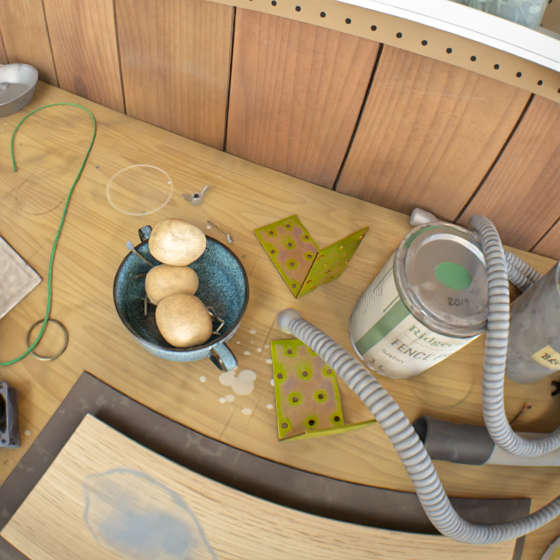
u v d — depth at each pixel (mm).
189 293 287
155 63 500
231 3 370
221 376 271
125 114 592
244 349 294
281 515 154
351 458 202
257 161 509
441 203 403
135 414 233
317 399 250
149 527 142
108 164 489
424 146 378
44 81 659
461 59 289
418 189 410
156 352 255
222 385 264
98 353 279
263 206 444
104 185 456
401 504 157
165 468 185
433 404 233
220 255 331
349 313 324
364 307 287
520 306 253
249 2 361
